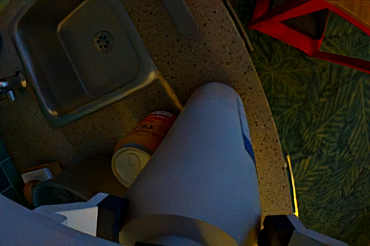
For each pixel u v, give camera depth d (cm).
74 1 46.7
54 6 44.6
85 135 39.7
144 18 29.6
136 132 22.9
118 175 22.7
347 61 41.5
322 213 83.4
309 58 81.0
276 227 5.6
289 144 93.8
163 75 30.1
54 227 5.0
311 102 84.1
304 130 88.2
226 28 24.6
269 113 23.9
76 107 48.2
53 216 6.7
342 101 73.3
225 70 25.8
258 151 25.4
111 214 8.0
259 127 24.9
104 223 8.1
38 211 6.9
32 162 51.0
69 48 54.0
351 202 70.2
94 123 38.0
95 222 8.1
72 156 42.8
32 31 47.6
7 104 50.5
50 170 42.1
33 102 45.0
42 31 50.3
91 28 49.6
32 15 43.1
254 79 24.1
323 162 82.9
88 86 53.7
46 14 46.3
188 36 24.1
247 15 93.6
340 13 16.7
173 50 28.7
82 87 54.3
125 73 48.0
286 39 76.3
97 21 48.5
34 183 44.4
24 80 44.1
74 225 7.5
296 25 64.4
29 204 54.2
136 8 29.8
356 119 68.7
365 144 65.2
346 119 72.7
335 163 78.3
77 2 47.8
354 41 63.7
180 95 29.6
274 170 24.5
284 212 24.1
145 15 29.4
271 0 72.1
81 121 39.3
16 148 53.3
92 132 38.7
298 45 73.8
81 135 40.2
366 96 63.4
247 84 24.7
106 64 49.8
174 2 24.0
